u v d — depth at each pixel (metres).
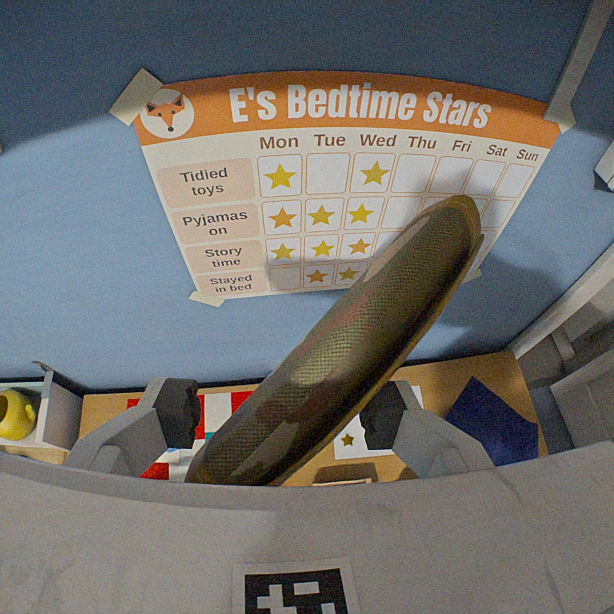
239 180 0.201
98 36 0.106
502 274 0.339
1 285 0.243
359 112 0.167
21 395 0.399
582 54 0.118
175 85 0.139
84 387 0.490
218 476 0.083
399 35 0.128
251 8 0.112
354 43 0.132
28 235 0.203
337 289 0.330
